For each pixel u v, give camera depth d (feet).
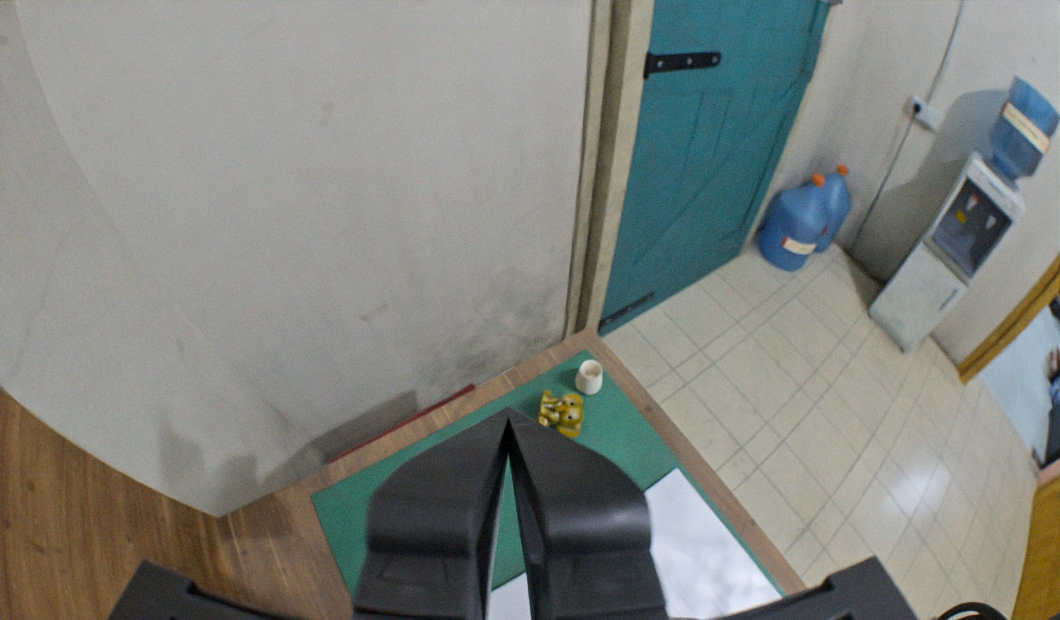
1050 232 2.318
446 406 1.734
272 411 2.939
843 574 0.173
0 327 0.479
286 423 3.142
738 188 4.588
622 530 0.213
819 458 4.105
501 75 2.213
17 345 0.552
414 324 3.383
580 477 0.257
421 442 1.618
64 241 0.912
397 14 1.625
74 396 0.798
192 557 1.021
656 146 3.151
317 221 2.227
